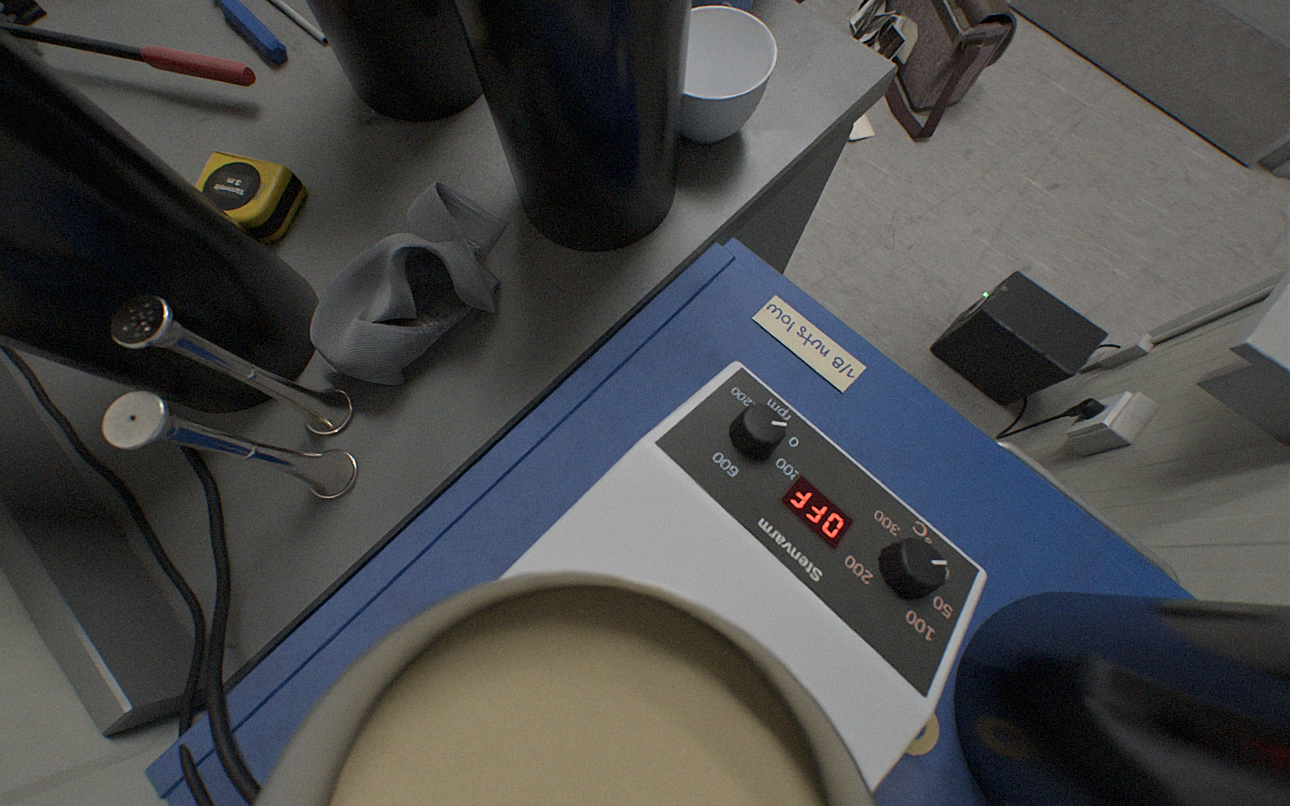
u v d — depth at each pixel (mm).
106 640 268
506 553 275
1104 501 819
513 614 148
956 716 245
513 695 141
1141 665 165
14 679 239
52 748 230
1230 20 1278
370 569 274
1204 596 556
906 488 277
